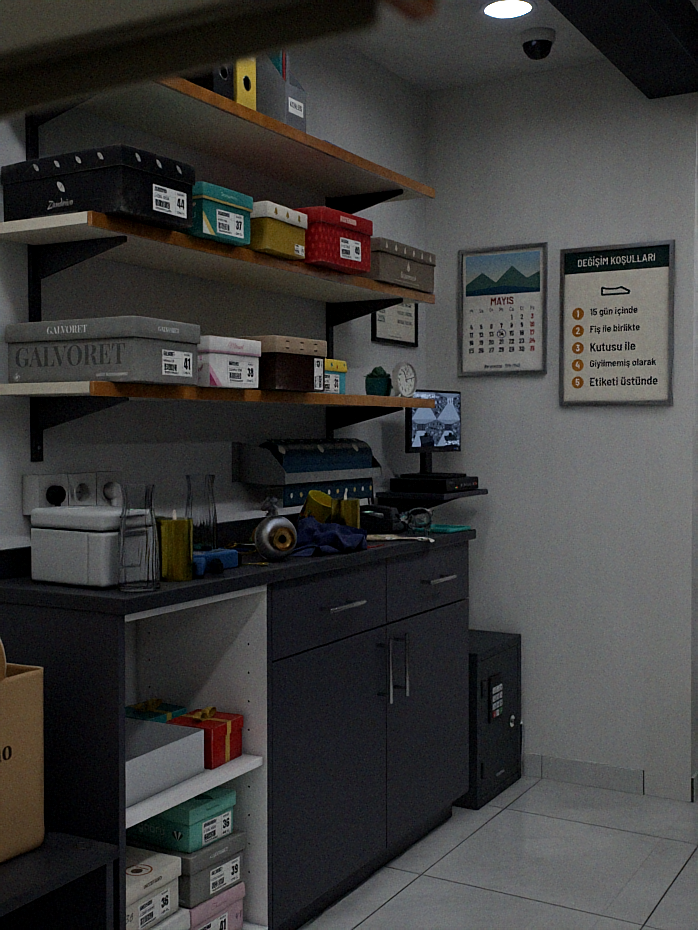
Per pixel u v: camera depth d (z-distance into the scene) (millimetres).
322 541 2708
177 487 2787
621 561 3673
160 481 2729
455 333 3949
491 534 3902
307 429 3318
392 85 3758
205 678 2530
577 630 3756
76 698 2078
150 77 422
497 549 3893
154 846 2362
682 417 3560
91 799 2065
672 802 3583
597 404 3683
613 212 3653
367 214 3621
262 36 396
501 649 3652
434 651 3191
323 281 2907
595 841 3244
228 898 2402
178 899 2319
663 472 3595
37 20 412
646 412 3617
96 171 2116
